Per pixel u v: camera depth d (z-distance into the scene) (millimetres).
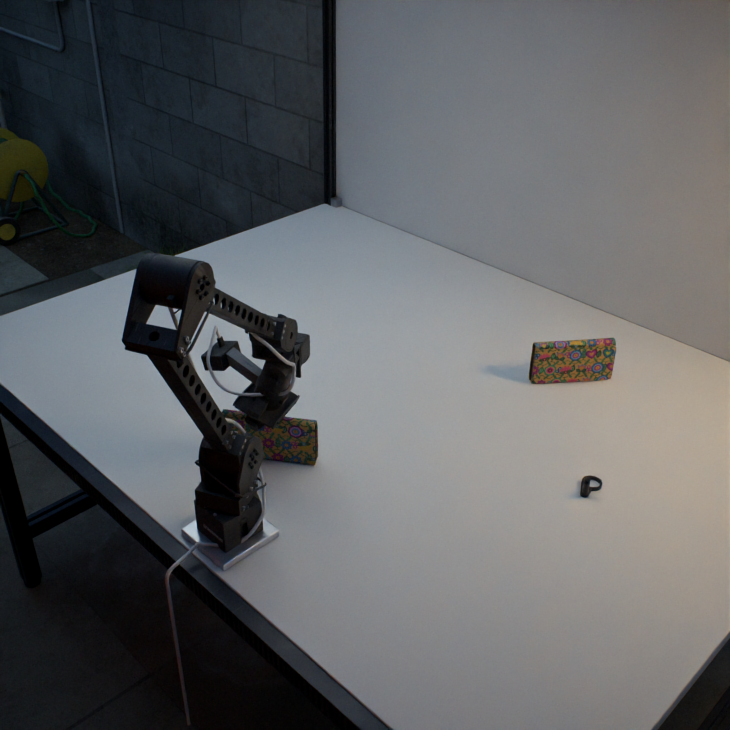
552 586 1424
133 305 1131
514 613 1374
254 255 2498
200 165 3868
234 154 3640
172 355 1123
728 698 1984
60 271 4307
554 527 1545
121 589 2529
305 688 1278
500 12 2130
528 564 1466
